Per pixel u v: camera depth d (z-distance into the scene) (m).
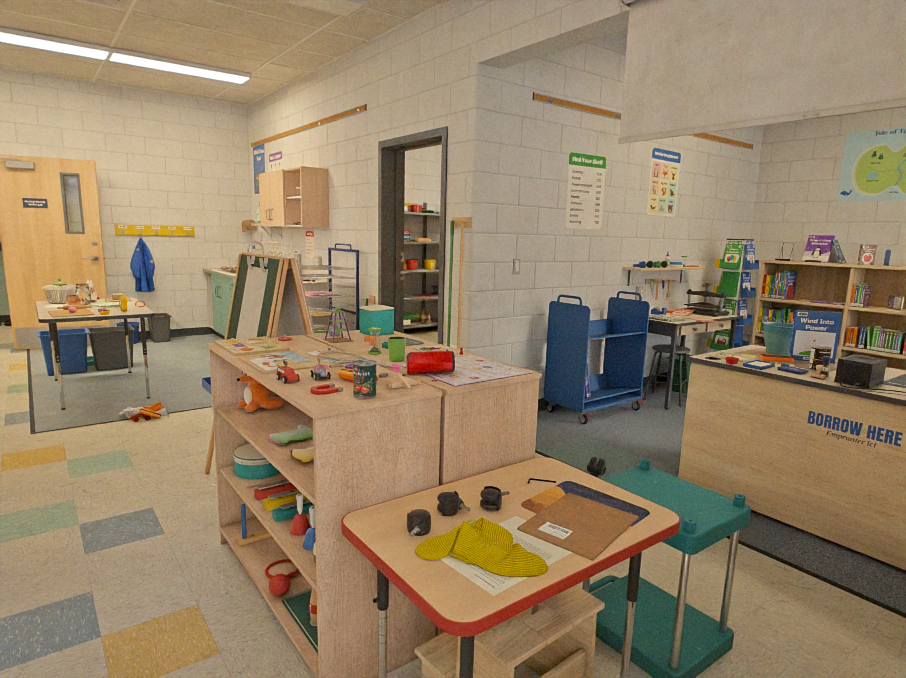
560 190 4.277
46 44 4.828
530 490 1.706
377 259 4.915
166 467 3.289
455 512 1.542
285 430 2.129
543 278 4.326
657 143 4.883
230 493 2.486
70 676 1.751
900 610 2.180
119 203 6.589
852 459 2.519
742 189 5.832
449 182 3.998
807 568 2.445
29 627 1.958
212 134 7.053
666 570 2.401
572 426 4.199
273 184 5.906
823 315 2.983
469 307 3.955
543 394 4.547
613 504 1.628
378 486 1.655
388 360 2.118
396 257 4.904
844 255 5.410
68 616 2.018
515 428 1.958
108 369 5.456
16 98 5.891
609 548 1.399
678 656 1.767
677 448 3.814
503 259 4.054
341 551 1.616
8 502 2.826
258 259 2.900
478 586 1.233
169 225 6.941
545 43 3.244
